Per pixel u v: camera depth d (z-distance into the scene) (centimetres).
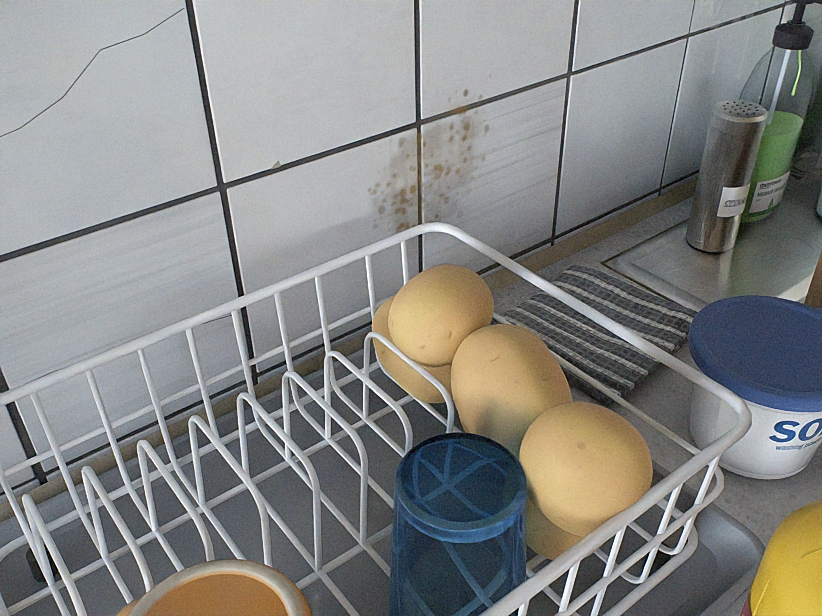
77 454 52.4
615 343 62.6
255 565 33.1
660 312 65.4
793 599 26.6
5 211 42.4
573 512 35.0
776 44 70.0
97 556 48.0
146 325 51.2
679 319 64.4
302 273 50.8
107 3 40.8
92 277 47.3
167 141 46.3
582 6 62.4
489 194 65.8
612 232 78.2
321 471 53.2
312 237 56.3
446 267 47.8
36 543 41.8
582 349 62.0
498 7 57.2
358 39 51.1
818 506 28.7
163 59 43.9
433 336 45.2
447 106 58.5
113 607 45.1
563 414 35.6
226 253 52.4
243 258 53.5
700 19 72.8
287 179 52.7
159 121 45.4
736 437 38.6
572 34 63.4
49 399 49.3
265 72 48.1
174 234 49.4
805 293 70.1
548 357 43.0
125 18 41.7
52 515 49.6
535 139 66.3
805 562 26.9
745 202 72.6
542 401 40.6
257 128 49.6
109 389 51.7
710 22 73.9
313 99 51.1
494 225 68.1
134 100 44.0
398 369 52.8
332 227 57.0
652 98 73.7
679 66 74.0
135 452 54.6
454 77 57.7
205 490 52.0
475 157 62.8
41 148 42.1
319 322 60.5
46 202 43.6
